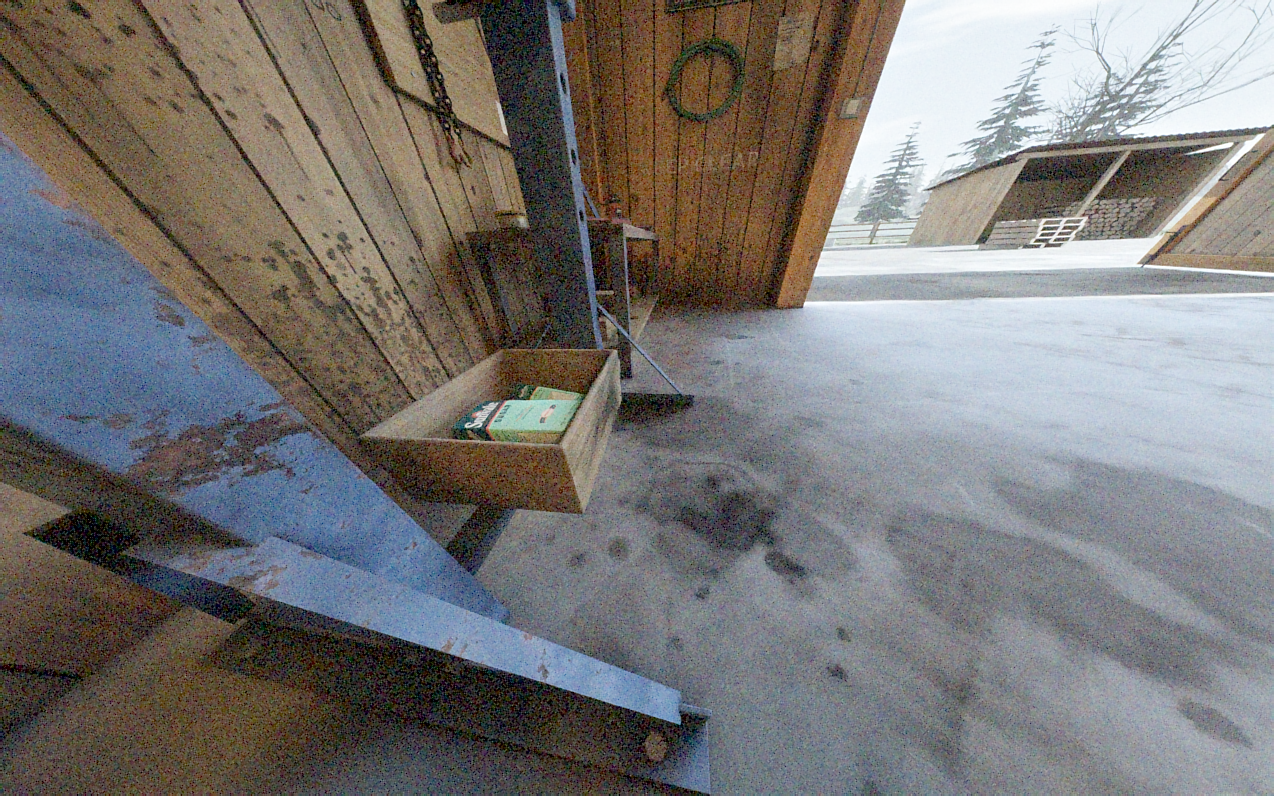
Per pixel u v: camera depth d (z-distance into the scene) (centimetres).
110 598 36.9
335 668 35.1
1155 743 27.9
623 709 31.0
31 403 9.4
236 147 45.3
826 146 153.1
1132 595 39.0
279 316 50.9
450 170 85.2
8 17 29.6
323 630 35.3
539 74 44.0
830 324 165.0
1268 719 28.9
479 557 37.4
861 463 63.6
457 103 83.3
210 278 43.3
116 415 10.9
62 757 29.9
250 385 14.2
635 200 195.5
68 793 27.8
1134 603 38.2
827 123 147.9
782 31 141.9
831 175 160.0
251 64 45.9
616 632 37.6
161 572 21.2
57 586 33.6
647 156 180.0
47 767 29.4
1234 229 266.8
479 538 37.9
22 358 9.3
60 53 32.0
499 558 47.4
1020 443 67.4
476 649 19.1
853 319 172.7
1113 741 28.1
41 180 9.4
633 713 30.7
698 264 214.9
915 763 27.4
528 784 27.2
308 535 16.9
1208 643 34.3
